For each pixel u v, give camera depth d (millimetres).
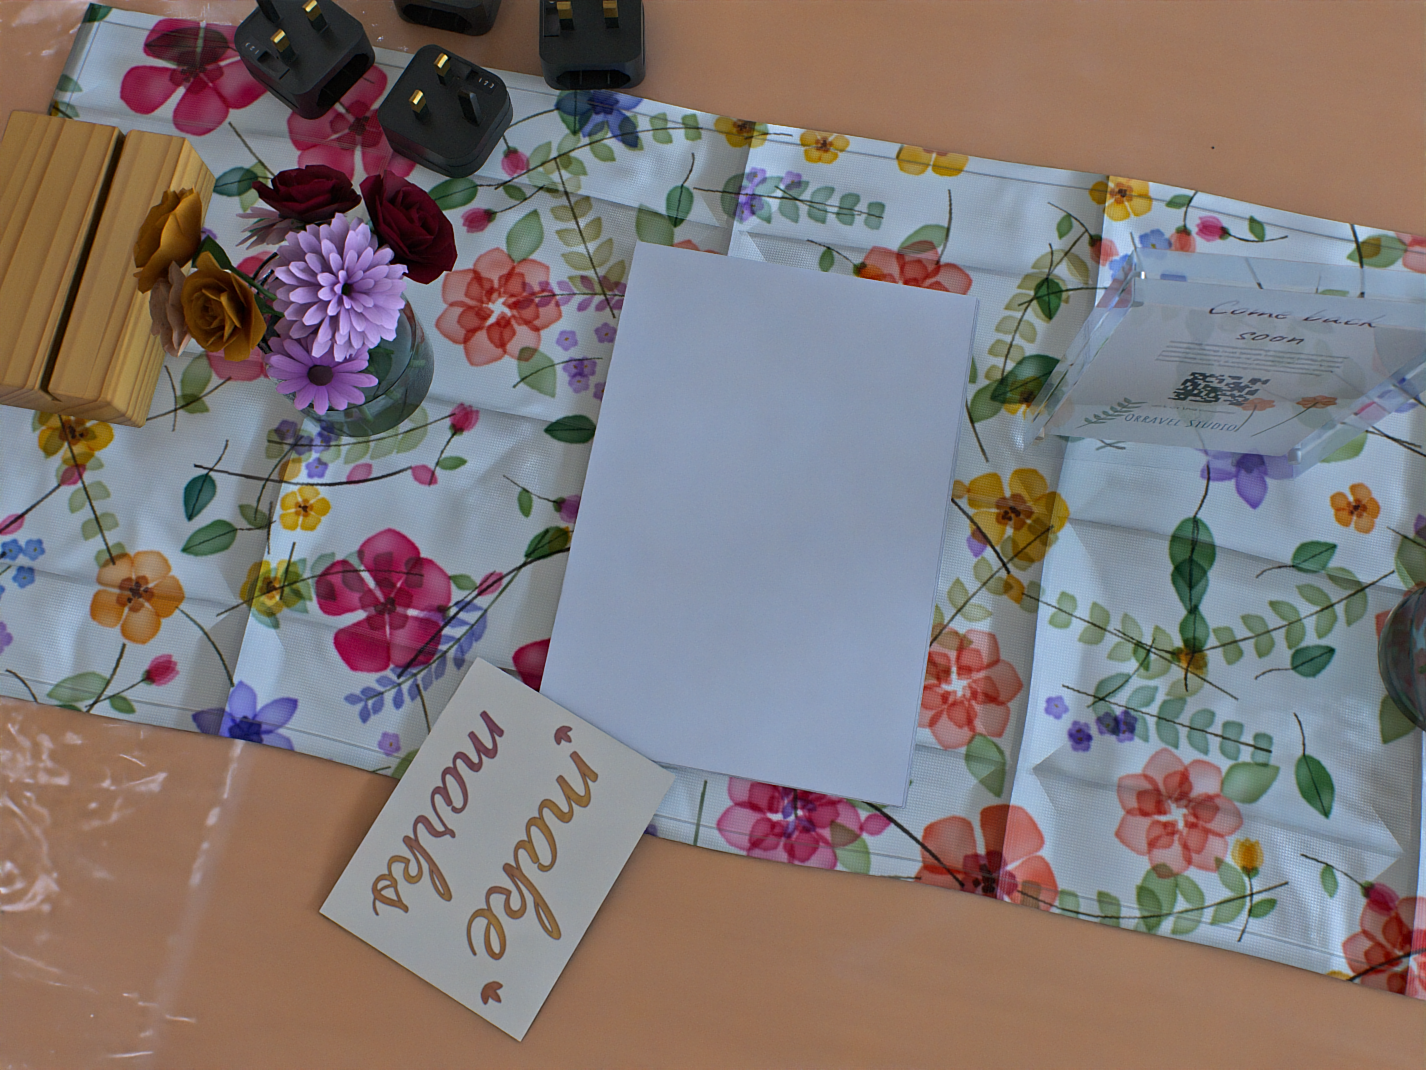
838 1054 575
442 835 595
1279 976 581
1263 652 614
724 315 651
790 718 604
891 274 660
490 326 656
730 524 626
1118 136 678
